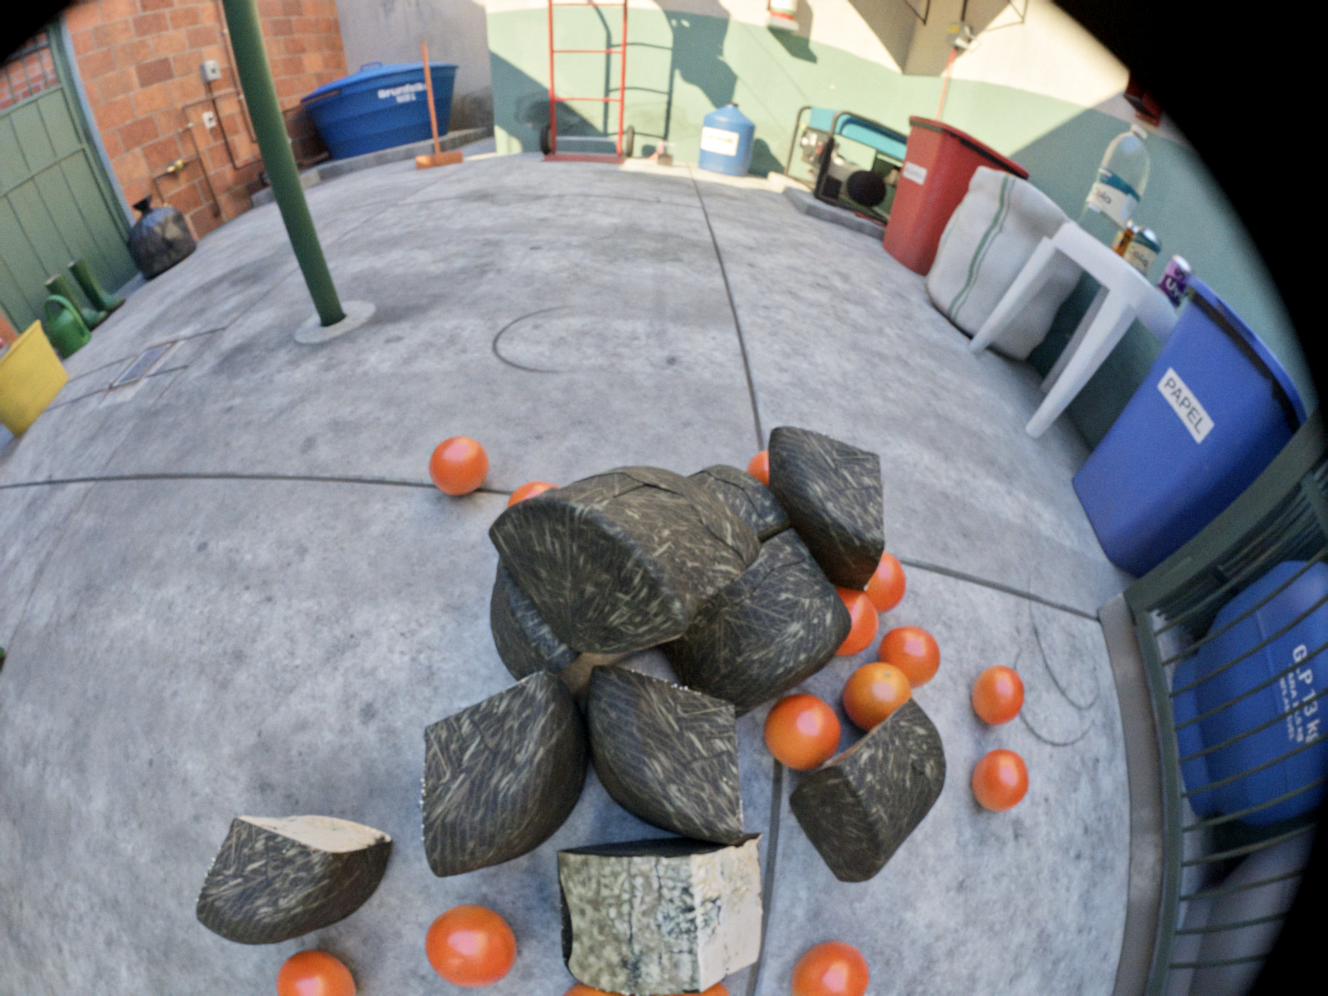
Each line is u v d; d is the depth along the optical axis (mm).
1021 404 607
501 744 233
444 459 396
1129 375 390
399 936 267
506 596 276
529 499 232
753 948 232
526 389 525
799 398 528
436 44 1549
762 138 1361
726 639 300
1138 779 241
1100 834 241
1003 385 634
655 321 612
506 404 512
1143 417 279
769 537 331
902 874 271
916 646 303
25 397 650
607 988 214
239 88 1013
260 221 1401
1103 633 356
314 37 1123
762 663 285
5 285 572
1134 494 334
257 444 505
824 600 281
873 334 651
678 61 1055
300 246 490
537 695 235
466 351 574
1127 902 184
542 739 227
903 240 900
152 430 558
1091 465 435
